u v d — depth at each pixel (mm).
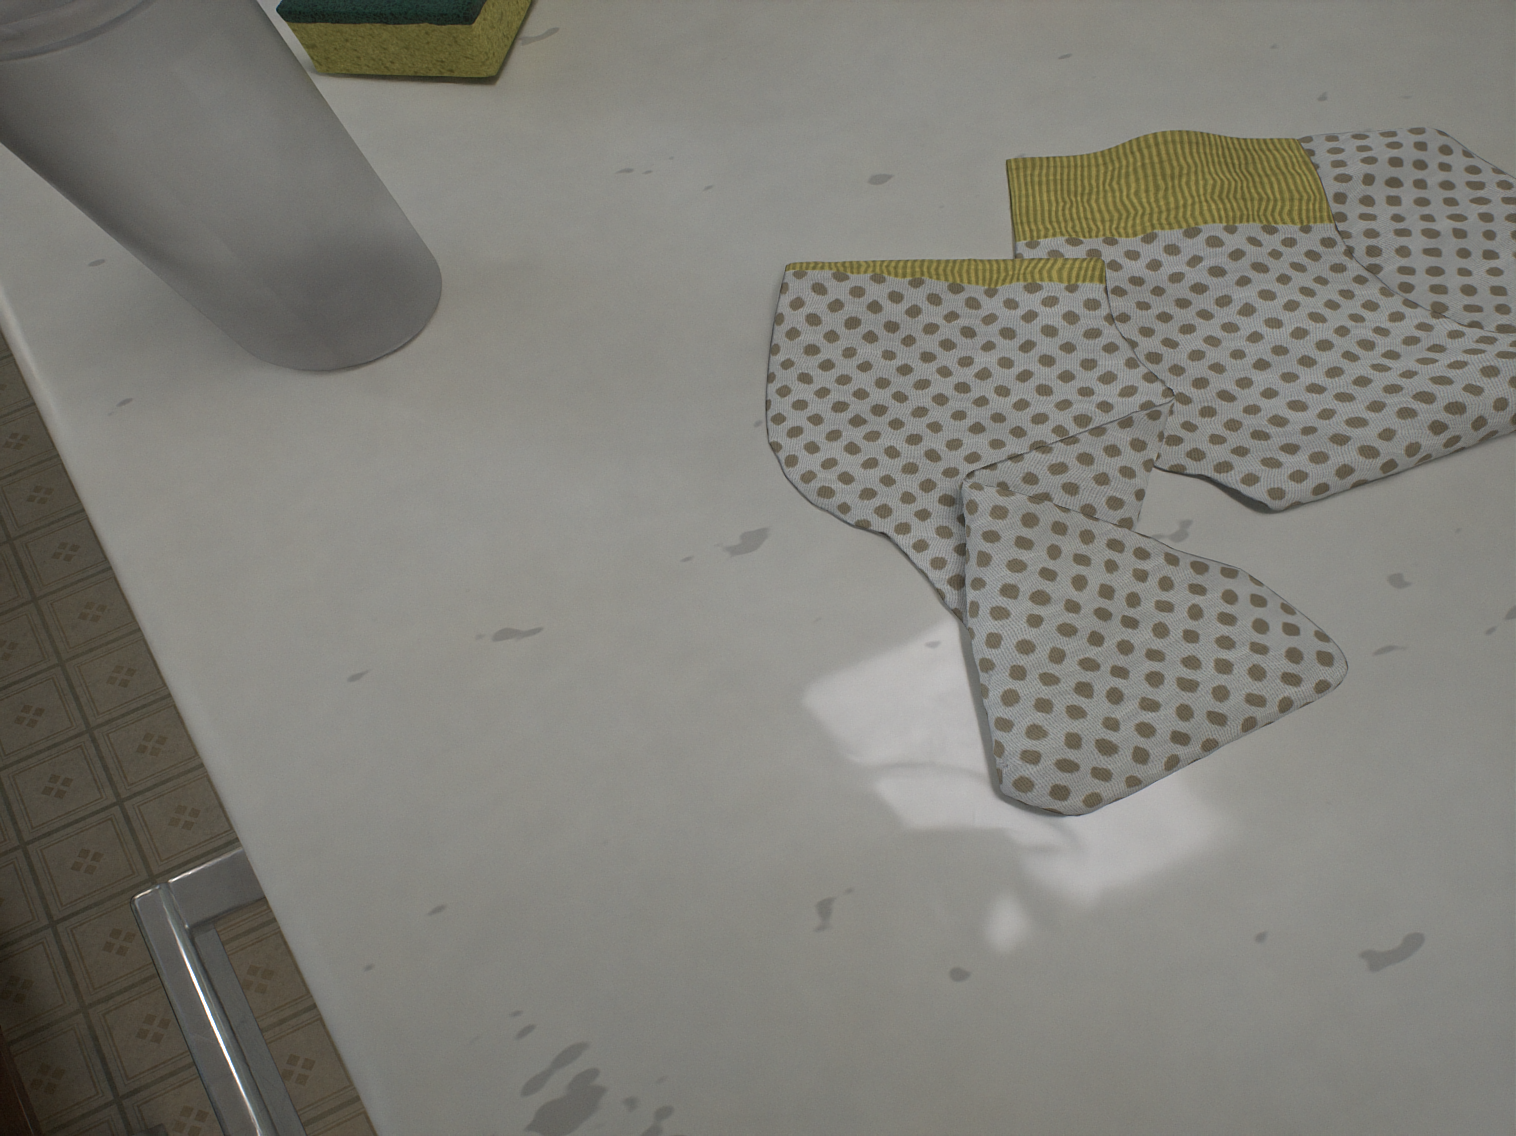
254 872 260
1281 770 246
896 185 329
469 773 261
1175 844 241
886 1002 231
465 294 324
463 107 359
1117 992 229
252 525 296
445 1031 236
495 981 240
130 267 340
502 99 359
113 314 332
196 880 275
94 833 1120
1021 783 238
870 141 338
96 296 336
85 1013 1043
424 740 265
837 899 241
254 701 273
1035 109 338
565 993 237
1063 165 324
